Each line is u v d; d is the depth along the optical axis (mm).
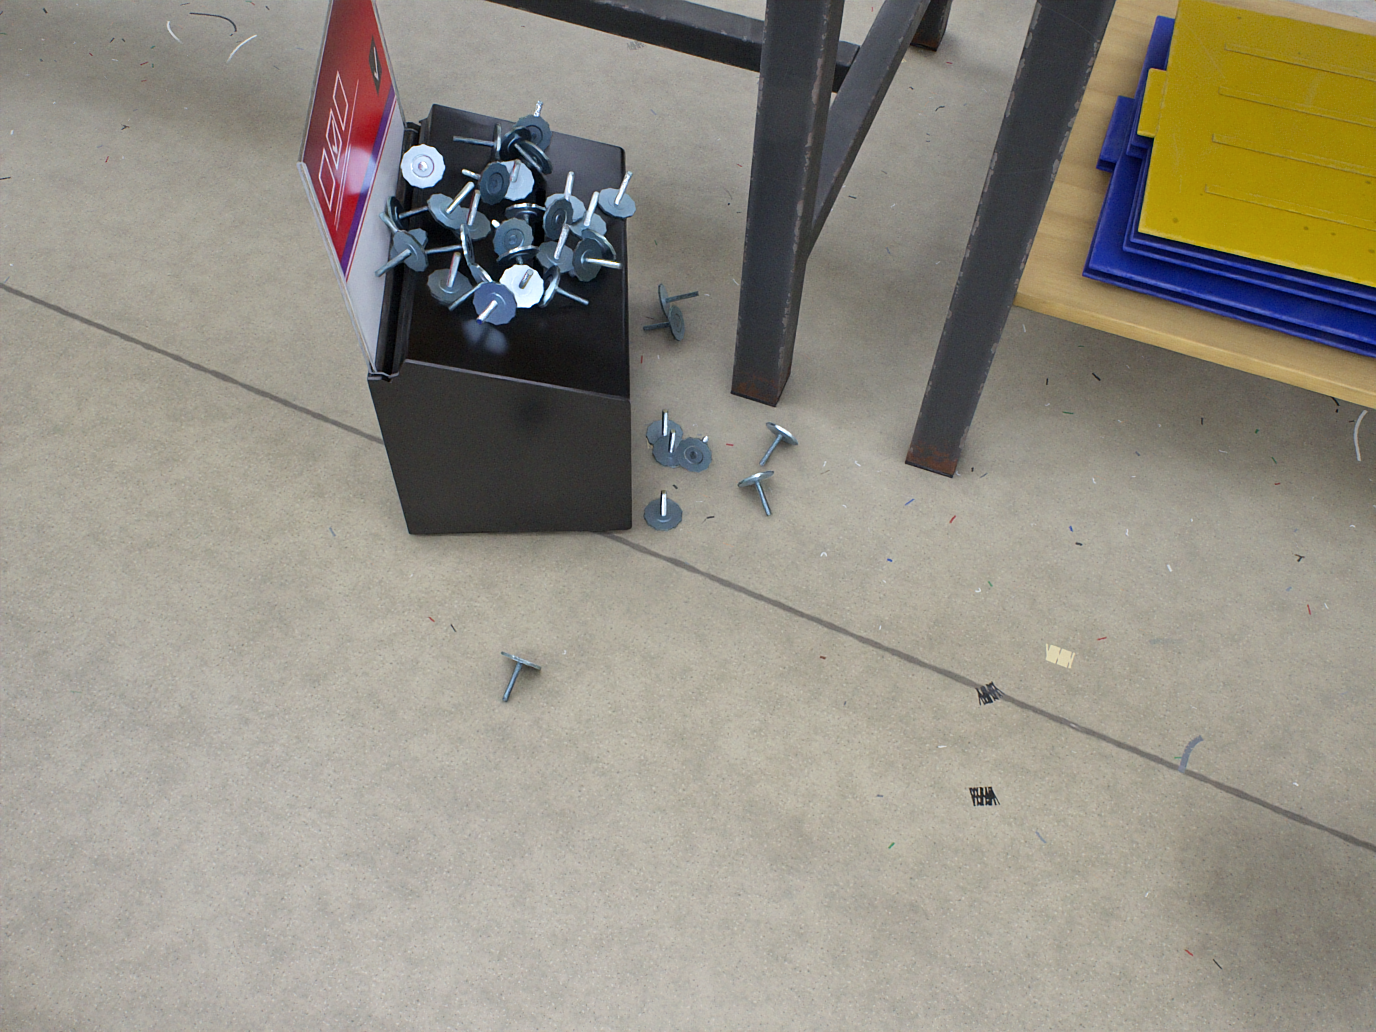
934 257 1450
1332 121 1178
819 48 966
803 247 1164
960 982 999
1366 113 1186
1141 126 1166
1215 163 1140
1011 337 1385
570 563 1205
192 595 1173
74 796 1062
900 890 1039
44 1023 961
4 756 1080
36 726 1096
